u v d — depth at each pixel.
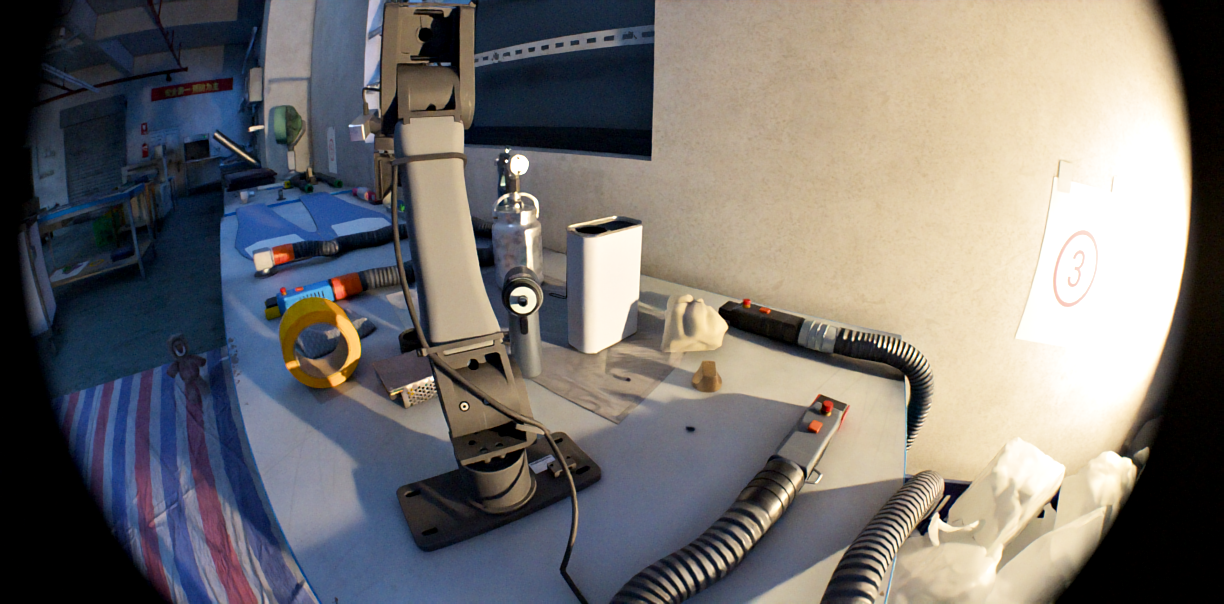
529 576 0.212
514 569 0.217
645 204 0.848
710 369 0.467
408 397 0.412
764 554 0.224
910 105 0.508
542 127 1.140
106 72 2.838
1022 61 0.357
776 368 0.499
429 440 0.350
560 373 0.496
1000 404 0.434
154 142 4.529
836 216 0.621
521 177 1.059
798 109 0.628
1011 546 0.246
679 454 0.356
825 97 0.595
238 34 5.371
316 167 2.446
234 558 0.409
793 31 0.601
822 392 0.434
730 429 0.388
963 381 0.491
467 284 0.288
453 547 0.228
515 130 1.209
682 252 0.816
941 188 0.499
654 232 0.848
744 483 0.309
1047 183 0.364
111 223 2.213
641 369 0.509
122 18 1.854
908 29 0.479
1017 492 0.279
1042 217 0.377
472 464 0.267
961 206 0.479
